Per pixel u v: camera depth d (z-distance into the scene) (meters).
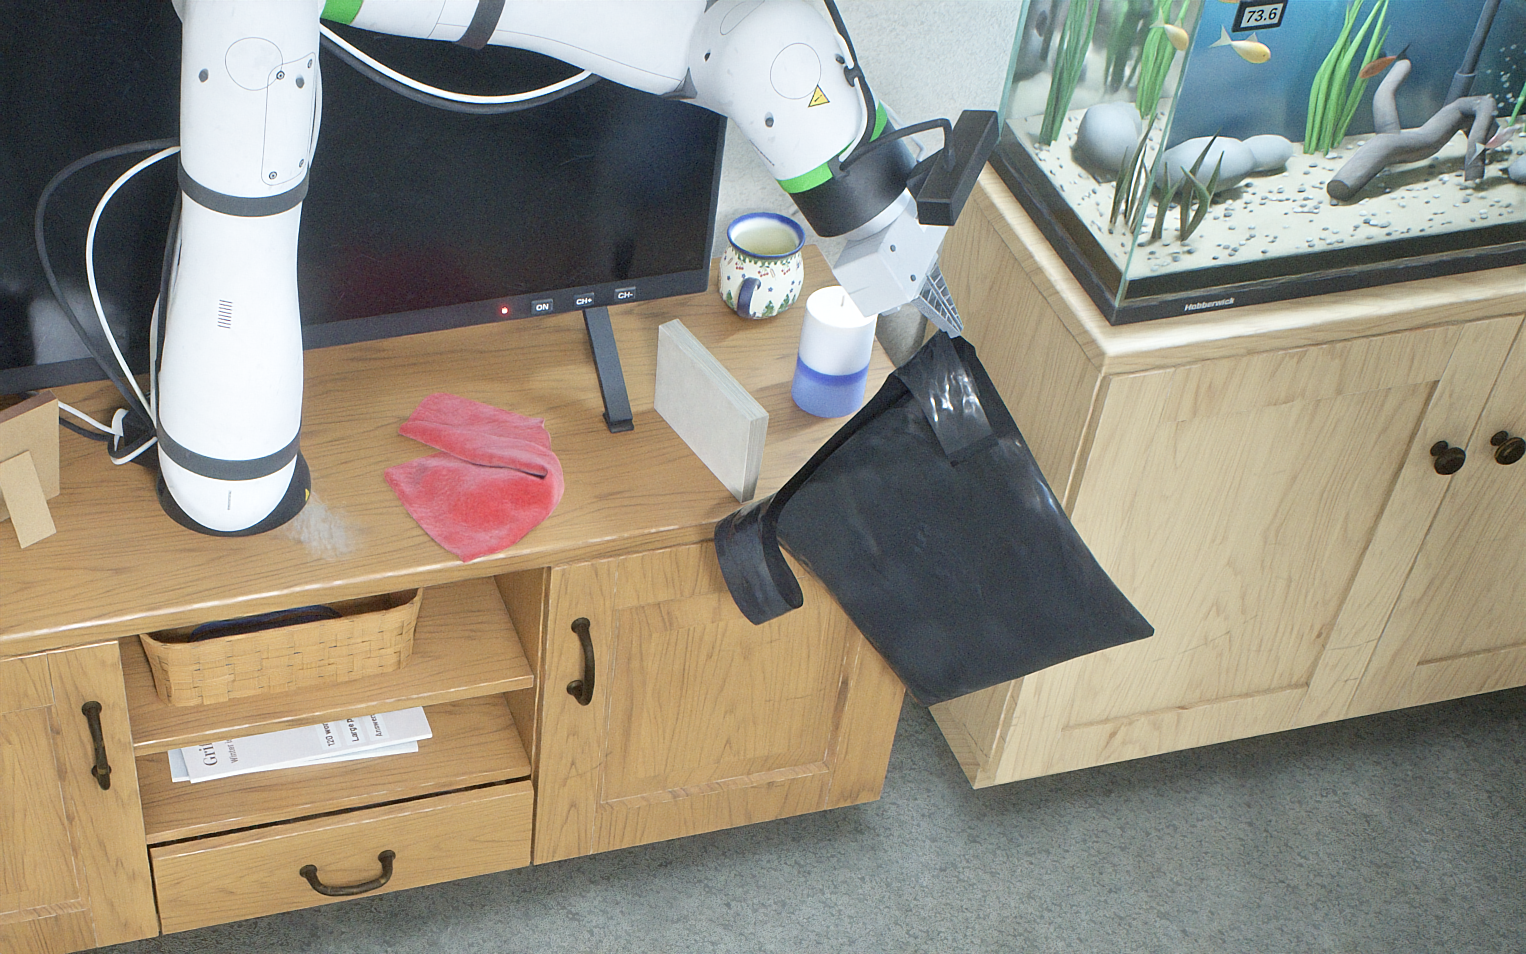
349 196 2.179
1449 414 2.409
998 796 2.793
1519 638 2.763
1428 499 2.507
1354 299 2.279
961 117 1.867
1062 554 2.112
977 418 1.978
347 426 2.352
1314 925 2.667
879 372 2.421
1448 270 2.299
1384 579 2.596
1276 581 2.562
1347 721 2.884
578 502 2.278
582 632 2.320
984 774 2.782
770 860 2.722
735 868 2.713
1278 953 2.639
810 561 2.217
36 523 2.220
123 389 2.168
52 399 2.155
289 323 1.889
